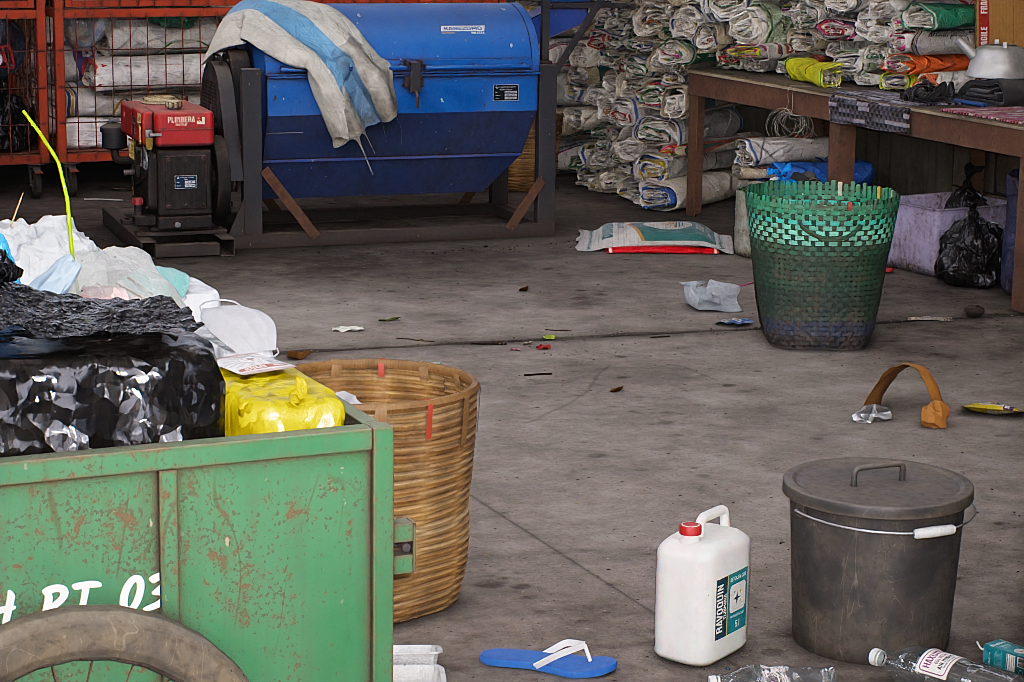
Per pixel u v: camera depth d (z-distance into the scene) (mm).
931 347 6959
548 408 6078
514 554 4755
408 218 9423
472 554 4751
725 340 7019
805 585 4157
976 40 8336
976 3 8319
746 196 6918
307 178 8790
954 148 9038
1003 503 5205
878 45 8679
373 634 2940
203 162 8387
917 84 8083
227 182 8445
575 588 4532
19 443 2732
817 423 5954
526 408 6074
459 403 4245
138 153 8513
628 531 4936
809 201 7188
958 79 8424
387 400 4548
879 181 9553
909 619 4091
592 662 4064
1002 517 5089
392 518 2917
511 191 10315
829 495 4098
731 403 6168
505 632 4261
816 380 6471
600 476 5390
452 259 8442
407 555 2944
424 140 8840
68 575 2756
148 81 9969
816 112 8631
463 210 9536
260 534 2854
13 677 2671
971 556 4788
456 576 4379
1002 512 5129
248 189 8568
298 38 8535
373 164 8839
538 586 4542
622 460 5542
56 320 2804
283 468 2849
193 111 8347
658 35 9637
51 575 2746
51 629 2672
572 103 10881
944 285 8048
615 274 8171
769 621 4347
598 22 10246
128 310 2885
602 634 4257
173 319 2884
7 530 2711
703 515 4098
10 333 2881
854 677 4045
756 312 7486
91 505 2750
